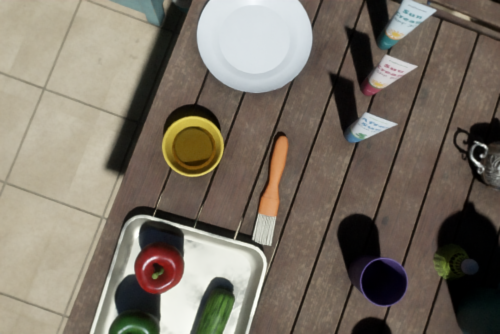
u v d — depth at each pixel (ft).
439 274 2.689
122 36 5.141
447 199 2.724
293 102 2.723
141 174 2.647
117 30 5.144
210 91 2.702
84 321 2.571
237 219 2.654
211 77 2.709
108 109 5.073
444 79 2.778
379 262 2.643
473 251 2.708
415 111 2.755
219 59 2.679
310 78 2.739
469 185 2.738
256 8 2.732
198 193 2.654
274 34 2.726
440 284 2.692
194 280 2.612
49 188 4.977
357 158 2.716
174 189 2.649
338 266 2.664
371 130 2.363
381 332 2.653
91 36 5.125
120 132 5.060
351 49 2.764
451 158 2.744
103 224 4.977
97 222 4.976
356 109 2.738
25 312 4.871
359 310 2.650
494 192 2.741
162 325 2.584
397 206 2.706
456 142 2.753
